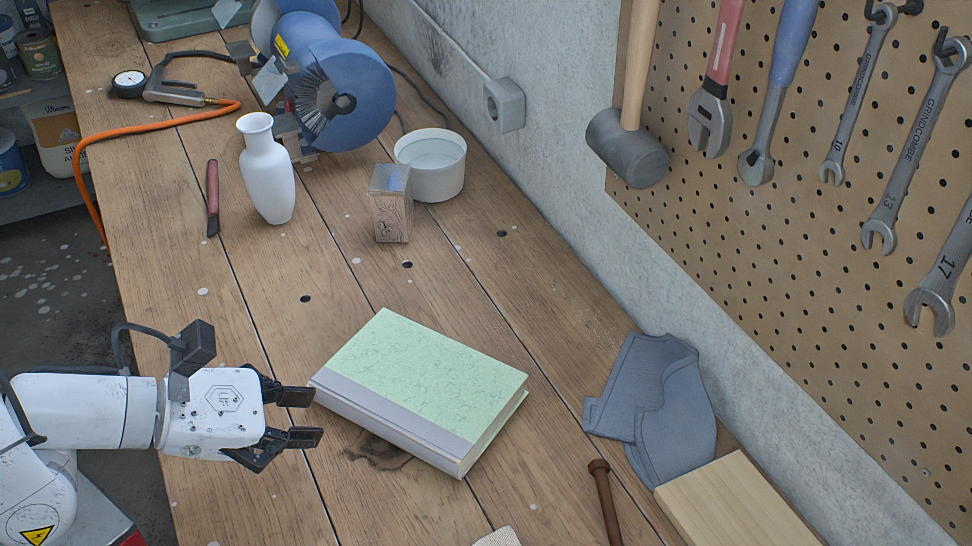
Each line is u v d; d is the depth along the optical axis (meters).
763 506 0.937
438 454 0.981
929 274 0.612
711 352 1.040
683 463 0.982
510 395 1.040
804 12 0.643
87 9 1.958
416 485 0.991
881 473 0.825
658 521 0.949
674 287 1.071
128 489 2.029
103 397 0.843
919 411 0.717
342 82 1.344
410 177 1.311
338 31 1.602
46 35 2.438
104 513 1.127
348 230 1.344
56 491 0.797
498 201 1.391
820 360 0.813
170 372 0.855
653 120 0.945
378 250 1.306
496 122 1.321
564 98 1.180
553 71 1.184
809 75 0.708
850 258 0.732
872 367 0.751
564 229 1.323
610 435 1.034
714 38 0.751
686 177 0.921
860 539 0.890
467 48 1.452
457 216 1.364
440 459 0.981
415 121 1.578
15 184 2.682
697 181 0.905
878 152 0.667
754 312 0.886
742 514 0.930
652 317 1.151
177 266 1.289
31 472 0.779
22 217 2.646
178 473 1.012
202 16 1.849
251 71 1.616
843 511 0.901
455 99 1.590
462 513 0.962
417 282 1.250
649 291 1.135
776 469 0.992
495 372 1.068
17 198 2.683
